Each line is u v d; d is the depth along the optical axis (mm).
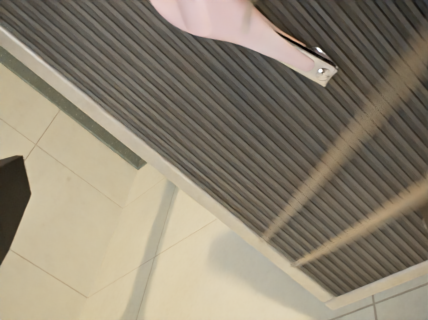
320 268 327
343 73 233
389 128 249
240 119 259
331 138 259
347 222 296
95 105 267
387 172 267
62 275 927
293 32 224
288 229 308
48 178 1021
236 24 205
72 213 1019
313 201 289
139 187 1139
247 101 252
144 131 274
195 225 786
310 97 245
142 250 885
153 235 891
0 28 245
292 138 262
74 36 242
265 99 249
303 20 220
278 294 525
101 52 246
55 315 875
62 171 1058
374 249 308
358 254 313
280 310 506
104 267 977
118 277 890
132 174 1216
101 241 1036
